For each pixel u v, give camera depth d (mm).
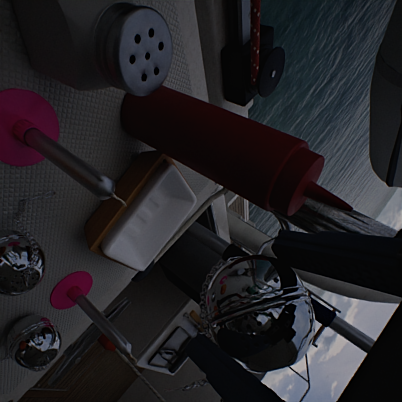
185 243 919
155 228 350
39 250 227
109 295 414
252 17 283
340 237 113
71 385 2239
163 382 3215
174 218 350
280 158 184
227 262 148
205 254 885
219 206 1054
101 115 251
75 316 378
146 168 285
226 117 211
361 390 65
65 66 161
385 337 70
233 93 373
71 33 142
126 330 1365
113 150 281
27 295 297
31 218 253
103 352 2346
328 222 402
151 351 1338
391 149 1354
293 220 438
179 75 292
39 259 223
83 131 246
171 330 1389
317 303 447
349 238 110
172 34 260
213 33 317
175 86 296
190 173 401
